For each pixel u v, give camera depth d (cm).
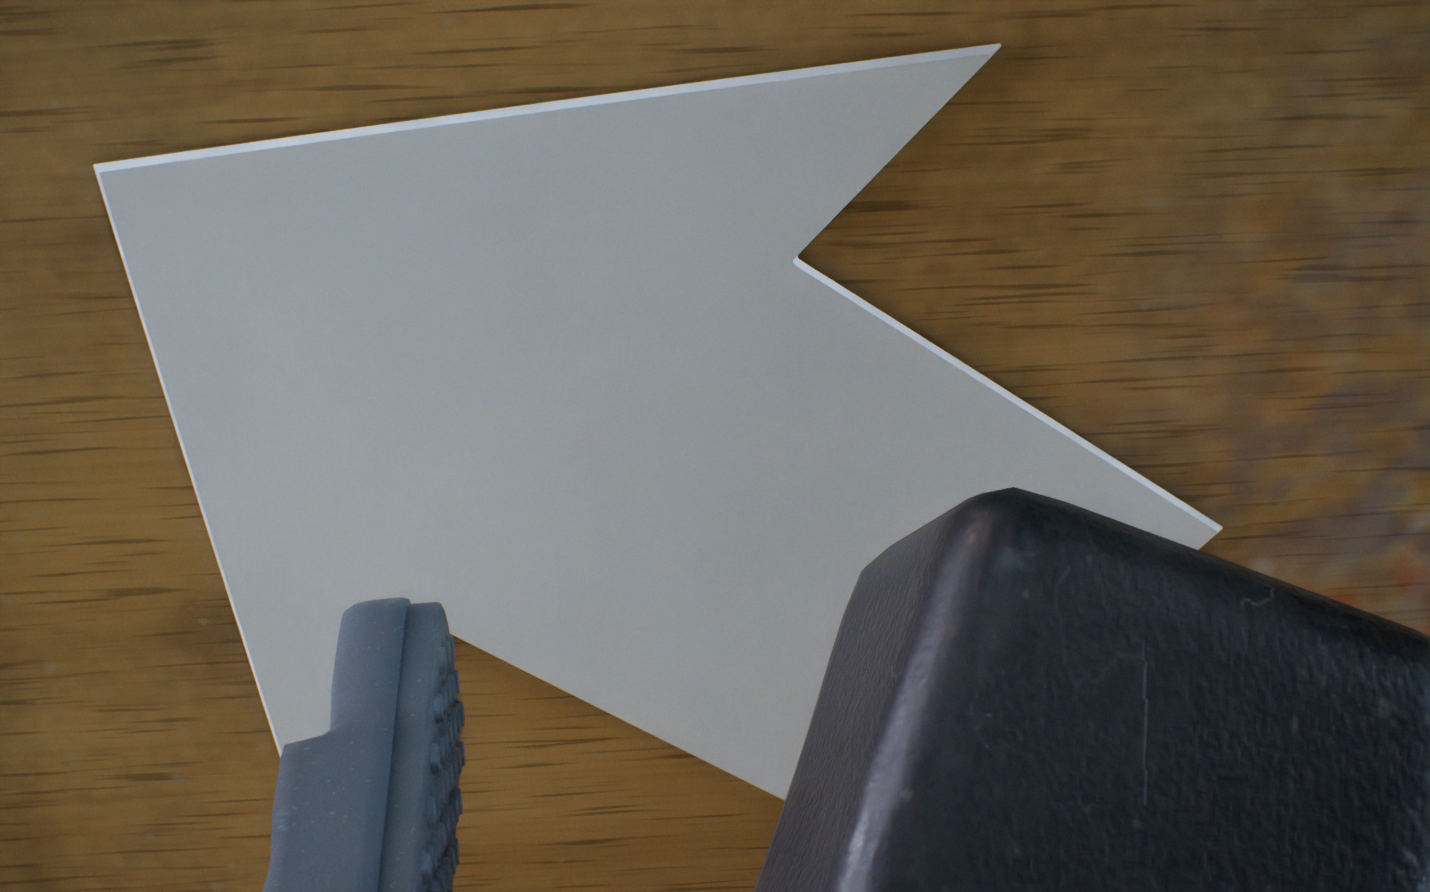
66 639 31.0
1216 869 9.7
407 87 26.3
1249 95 27.1
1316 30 26.7
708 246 27.7
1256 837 9.7
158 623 31.0
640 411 29.2
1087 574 9.8
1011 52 26.6
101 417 28.8
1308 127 27.5
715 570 30.9
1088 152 27.5
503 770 33.1
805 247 28.0
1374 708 9.9
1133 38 26.6
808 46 26.3
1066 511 10.0
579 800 33.6
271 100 26.3
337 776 23.5
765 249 27.8
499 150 26.7
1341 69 27.0
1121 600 9.8
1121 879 9.6
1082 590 9.8
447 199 27.1
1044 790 9.7
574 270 27.8
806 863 10.4
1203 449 30.4
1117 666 9.8
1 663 31.2
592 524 30.2
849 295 28.4
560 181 27.0
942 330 28.9
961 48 26.4
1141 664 9.8
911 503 30.4
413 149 26.6
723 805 33.9
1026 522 9.9
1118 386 29.7
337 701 24.9
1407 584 32.2
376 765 23.6
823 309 28.4
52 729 32.0
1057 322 29.0
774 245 27.8
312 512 29.8
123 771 32.6
